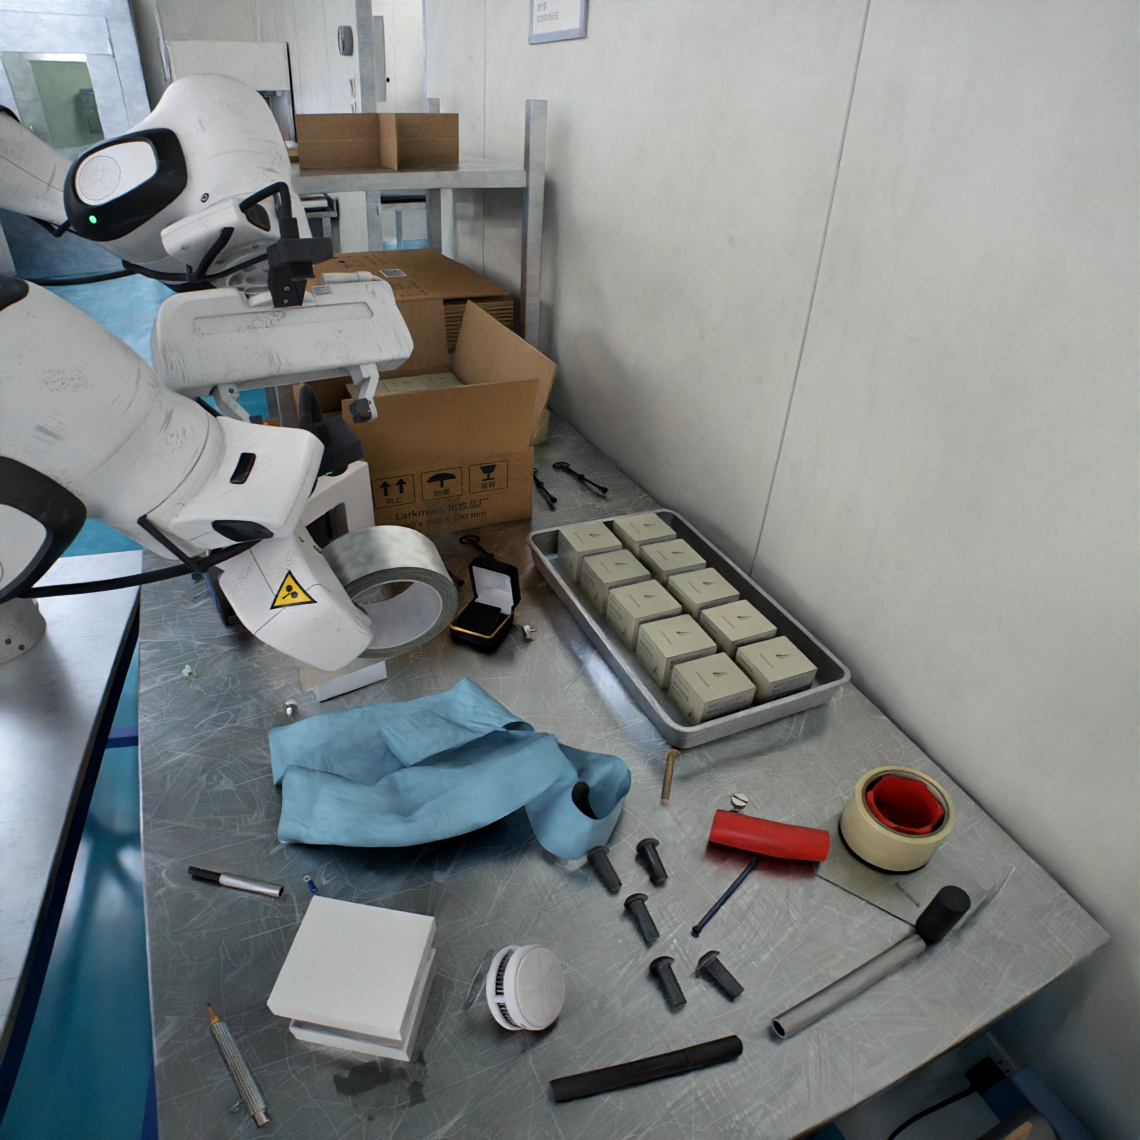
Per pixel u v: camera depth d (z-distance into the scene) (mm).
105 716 907
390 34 5756
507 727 760
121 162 498
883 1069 494
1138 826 574
